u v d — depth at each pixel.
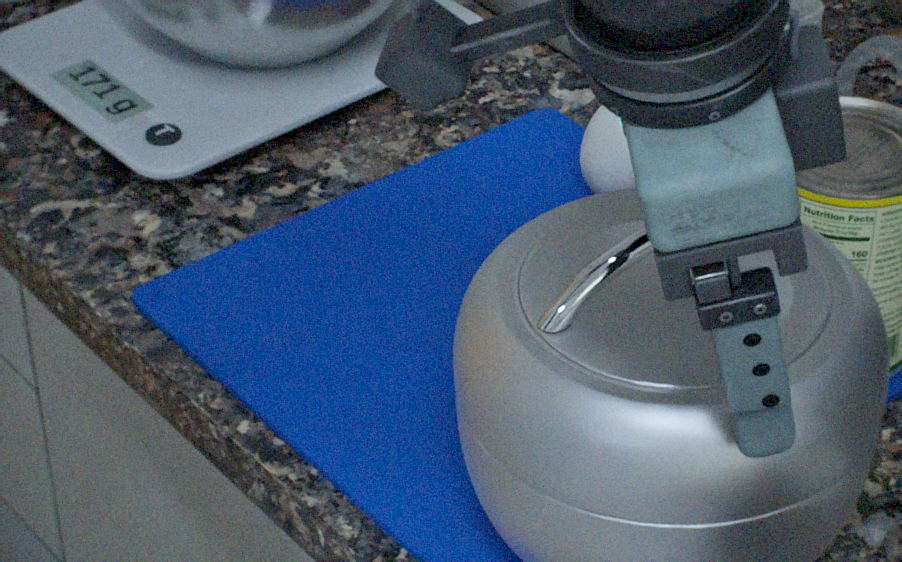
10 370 1.222
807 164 0.699
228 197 1.051
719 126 0.660
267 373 0.937
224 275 0.993
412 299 0.982
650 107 0.658
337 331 0.962
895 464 0.906
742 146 0.652
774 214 0.657
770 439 0.730
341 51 1.128
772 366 0.700
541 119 1.105
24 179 1.059
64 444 1.198
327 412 0.917
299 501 0.882
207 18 1.053
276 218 1.038
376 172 1.071
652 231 0.658
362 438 0.904
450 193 1.050
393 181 1.057
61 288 0.997
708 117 0.659
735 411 0.713
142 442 1.105
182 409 0.940
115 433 1.130
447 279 0.994
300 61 1.110
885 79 1.153
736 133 0.656
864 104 0.937
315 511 0.876
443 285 0.991
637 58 0.643
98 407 1.135
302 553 1.000
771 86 0.681
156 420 1.078
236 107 1.083
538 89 1.137
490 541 0.857
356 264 1.002
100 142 1.060
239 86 1.098
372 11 1.086
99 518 1.200
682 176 0.648
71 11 1.155
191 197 1.050
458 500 0.875
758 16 0.646
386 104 1.122
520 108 1.122
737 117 0.661
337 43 1.104
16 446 1.265
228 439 0.913
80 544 1.243
